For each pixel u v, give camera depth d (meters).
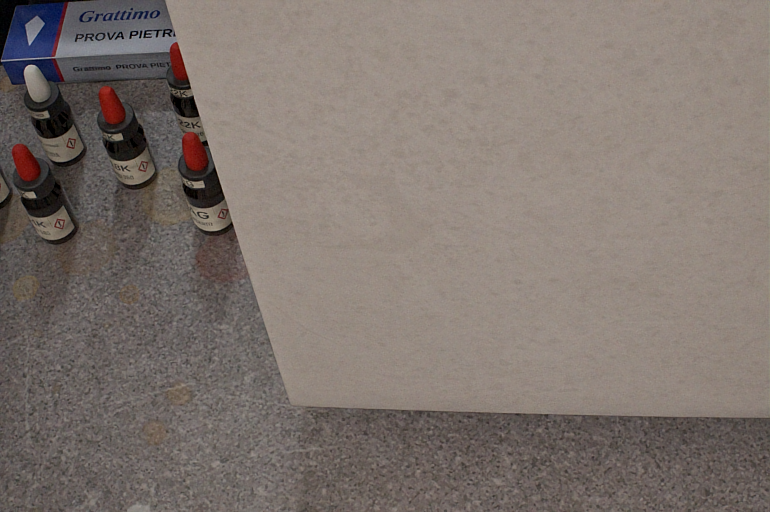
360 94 0.389
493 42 0.364
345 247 0.472
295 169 0.428
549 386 0.571
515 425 0.621
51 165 0.729
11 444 0.628
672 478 0.600
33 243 0.698
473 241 0.463
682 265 0.469
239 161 0.426
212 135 0.413
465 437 0.619
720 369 0.546
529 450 0.613
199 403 0.637
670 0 0.342
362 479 0.609
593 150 0.408
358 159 0.421
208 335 0.659
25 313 0.672
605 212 0.440
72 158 0.721
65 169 0.727
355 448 0.619
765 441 0.608
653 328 0.515
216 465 0.617
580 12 0.349
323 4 0.353
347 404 0.603
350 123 0.403
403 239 0.464
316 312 0.520
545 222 0.448
